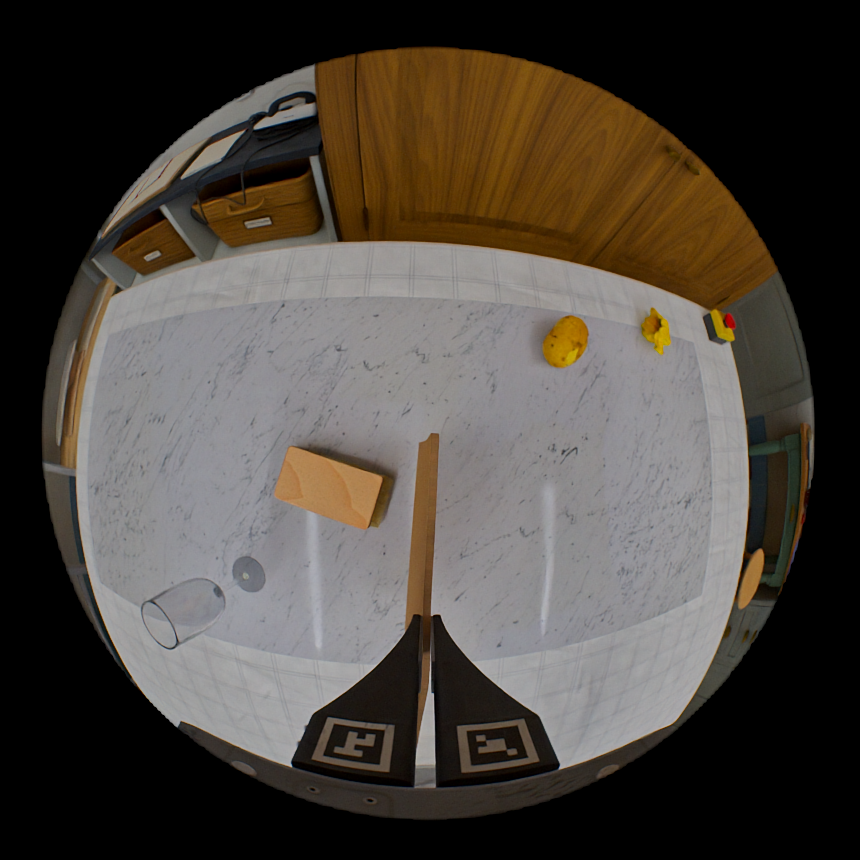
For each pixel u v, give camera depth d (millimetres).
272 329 435
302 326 440
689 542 439
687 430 471
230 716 321
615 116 226
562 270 498
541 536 421
